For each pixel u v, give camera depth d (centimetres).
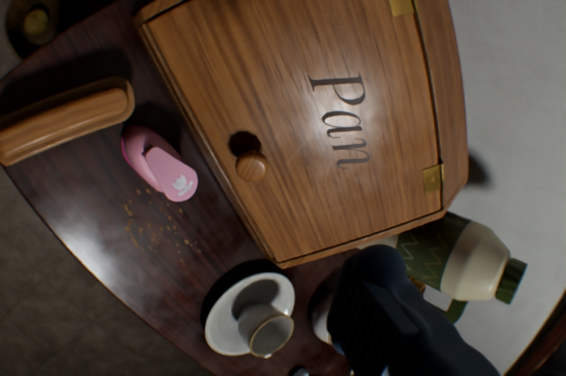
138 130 23.9
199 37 20.8
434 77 23.5
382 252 8.8
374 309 7.6
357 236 33.3
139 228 28.9
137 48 23.7
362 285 8.4
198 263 34.2
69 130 18.4
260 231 32.2
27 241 87.6
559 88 21.9
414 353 6.2
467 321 62.9
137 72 24.5
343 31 21.0
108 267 27.8
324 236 33.0
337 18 20.4
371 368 7.0
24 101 18.9
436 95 24.4
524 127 28.9
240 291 37.6
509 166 33.9
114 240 27.6
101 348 116.3
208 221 33.5
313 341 53.6
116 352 121.7
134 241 28.8
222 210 34.1
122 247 28.2
